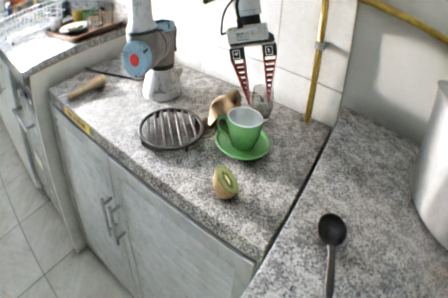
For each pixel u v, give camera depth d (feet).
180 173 2.017
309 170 2.140
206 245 1.870
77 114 2.568
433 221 1.222
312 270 1.137
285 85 2.881
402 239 1.240
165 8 3.496
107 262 3.866
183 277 2.342
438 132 1.229
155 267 2.623
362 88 2.374
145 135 2.353
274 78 2.933
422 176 1.384
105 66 3.567
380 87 2.246
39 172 4.291
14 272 3.615
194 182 1.956
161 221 2.165
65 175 3.615
